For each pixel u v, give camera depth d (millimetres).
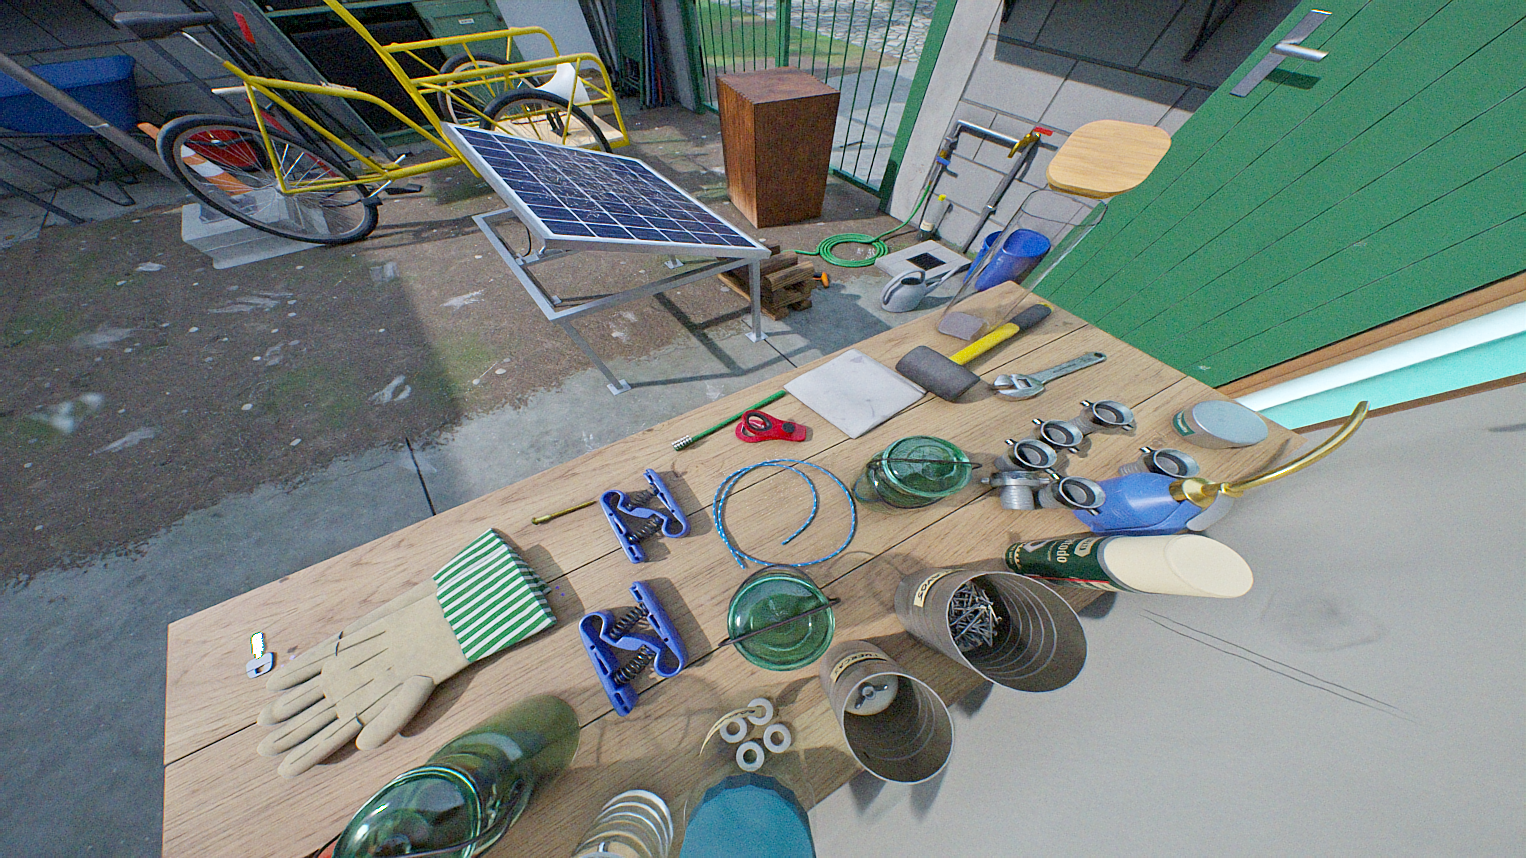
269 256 2036
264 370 1601
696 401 1491
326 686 320
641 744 316
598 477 449
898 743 269
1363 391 1062
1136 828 196
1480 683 181
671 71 2982
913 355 482
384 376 1577
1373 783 167
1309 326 1008
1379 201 833
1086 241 1356
